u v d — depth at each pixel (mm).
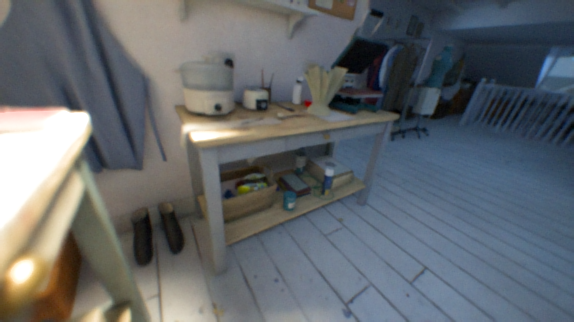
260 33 1188
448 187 2048
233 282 1007
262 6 1091
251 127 829
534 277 1176
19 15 688
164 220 1170
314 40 1405
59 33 735
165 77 1023
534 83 5309
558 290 1115
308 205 1295
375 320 907
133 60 930
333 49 1526
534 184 2267
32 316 708
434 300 1009
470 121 4631
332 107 1380
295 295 975
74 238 1085
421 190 1952
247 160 1516
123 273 641
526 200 1943
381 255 1227
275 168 1710
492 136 4065
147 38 925
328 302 959
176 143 1185
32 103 783
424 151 2950
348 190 1492
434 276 1129
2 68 710
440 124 4681
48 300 715
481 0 3351
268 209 1229
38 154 304
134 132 1005
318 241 1285
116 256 606
